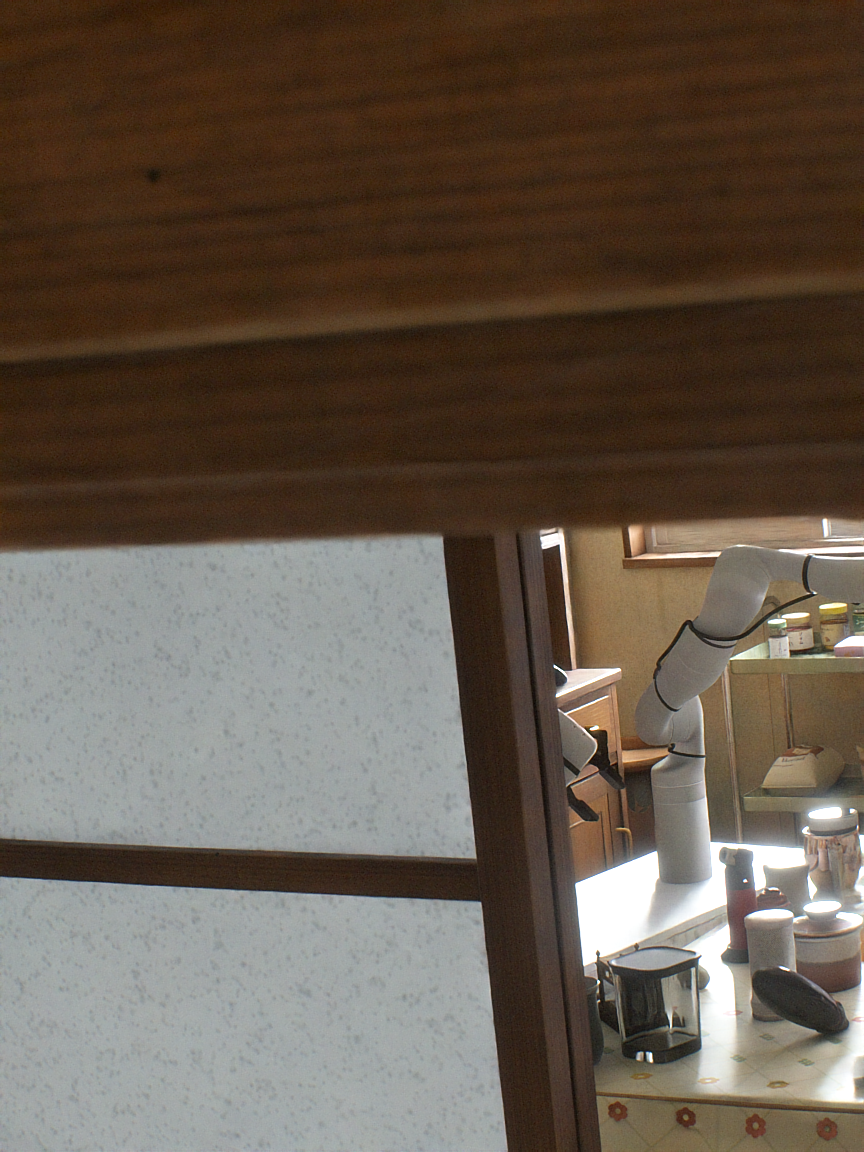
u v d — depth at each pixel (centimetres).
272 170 52.9
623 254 49.2
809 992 348.3
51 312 56.2
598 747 401.3
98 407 57.9
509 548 197.7
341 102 51.8
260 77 52.7
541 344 52.1
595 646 664.8
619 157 49.0
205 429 56.5
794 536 641.7
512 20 49.6
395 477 54.4
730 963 390.6
